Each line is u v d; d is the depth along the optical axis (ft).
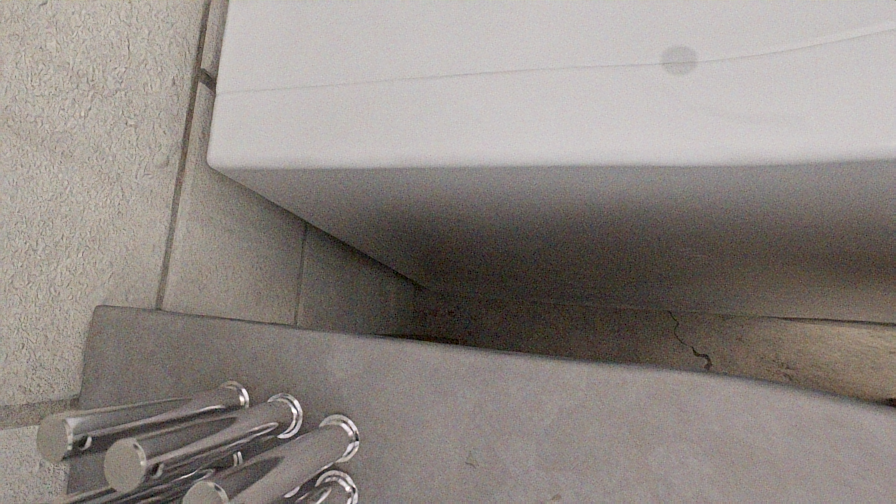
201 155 1.069
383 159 0.696
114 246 0.839
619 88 0.601
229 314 1.190
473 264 1.615
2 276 0.652
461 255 1.450
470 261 1.554
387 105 0.708
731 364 2.677
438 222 1.031
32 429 0.696
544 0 0.659
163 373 0.705
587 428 0.510
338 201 0.938
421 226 1.091
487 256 1.416
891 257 0.927
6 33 0.644
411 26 0.721
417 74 0.703
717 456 0.468
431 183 0.757
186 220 1.026
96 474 0.709
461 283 2.309
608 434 0.501
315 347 0.634
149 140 0.912
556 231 0.998
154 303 0.936
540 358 0.545
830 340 2.598
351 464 0.588
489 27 0.679
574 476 0.504
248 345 0.668
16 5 0.655
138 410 0.470
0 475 0.644
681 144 0.563
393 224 1.102
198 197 1.062
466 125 0.661
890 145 0.513
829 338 2.601
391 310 2.783
